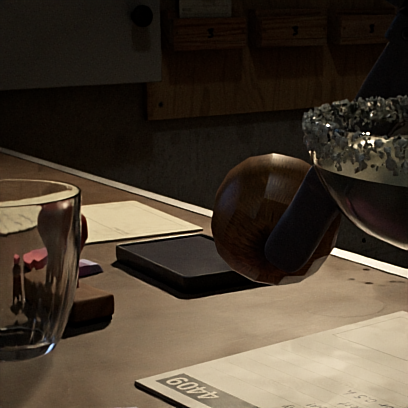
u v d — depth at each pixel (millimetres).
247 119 1954
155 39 1699
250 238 450
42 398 584
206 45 1804
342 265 860
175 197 1903
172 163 1884
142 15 1643
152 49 1700
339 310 743
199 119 1896
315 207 427
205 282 782
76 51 1627
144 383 600
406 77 401
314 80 2002
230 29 1824
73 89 1746
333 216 428
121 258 860
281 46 1892
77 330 698
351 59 2041
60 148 1756
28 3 1568
